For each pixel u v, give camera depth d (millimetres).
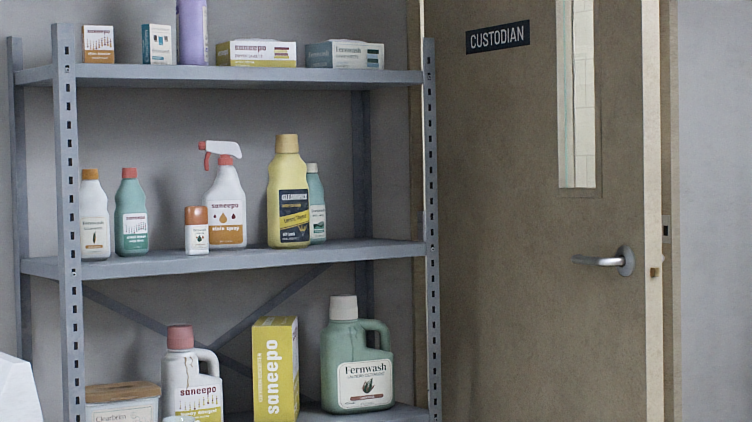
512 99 3154
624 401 2798
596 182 2854
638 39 2709
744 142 4277
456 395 3456
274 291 3324
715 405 4232
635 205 2739
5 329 2945
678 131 4092
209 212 3031
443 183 3476
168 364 2982
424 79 3156
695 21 4139
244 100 3264
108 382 3084
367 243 3204
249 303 3285
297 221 3062
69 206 2674
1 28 2924
